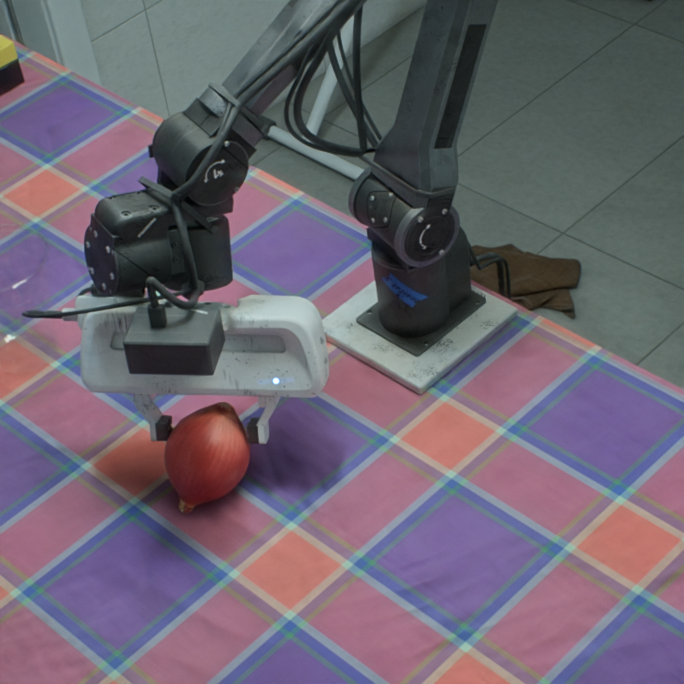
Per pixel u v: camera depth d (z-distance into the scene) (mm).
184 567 1338
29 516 1398
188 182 1233
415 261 1412
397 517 1352
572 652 1237
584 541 1313
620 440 1387
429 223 1394
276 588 1312
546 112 3188
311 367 1315
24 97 1868
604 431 1397
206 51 3105
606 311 2758
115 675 1268
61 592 1334
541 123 3164
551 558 1304
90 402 1492
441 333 1487
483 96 3250
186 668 1265
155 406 1381
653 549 1300
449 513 1349
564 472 1368
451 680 1230
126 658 1278
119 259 1251
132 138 1788
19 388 1516
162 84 3060
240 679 1252
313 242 1625
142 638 1291
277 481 1395
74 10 2819
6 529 1390
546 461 1379
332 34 1236
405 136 1381
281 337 1313
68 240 1669
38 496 1414
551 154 3089
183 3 3011
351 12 1229
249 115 1240
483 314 1505
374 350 1486
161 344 1237
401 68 3354
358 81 1386
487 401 1438
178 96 3101
